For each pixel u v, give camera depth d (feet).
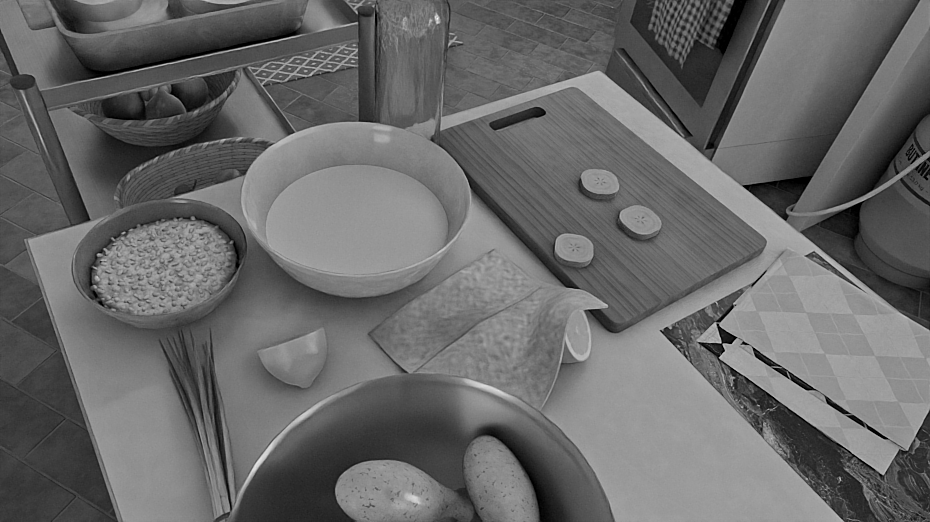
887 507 2.145
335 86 7.681
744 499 2.118
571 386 2.323
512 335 2.365
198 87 4.260
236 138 3.885
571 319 2.306
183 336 2.306
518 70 8.243
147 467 2.005
